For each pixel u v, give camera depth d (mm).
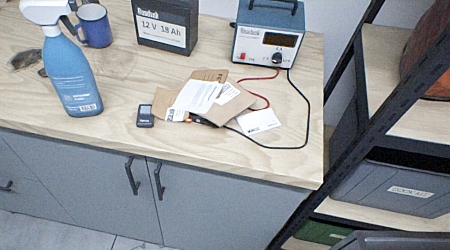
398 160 828
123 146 696
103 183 945
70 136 708
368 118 692
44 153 854
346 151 770
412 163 825
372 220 1036
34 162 919
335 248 675
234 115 677
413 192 917
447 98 704
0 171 1041
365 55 806
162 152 684
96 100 681
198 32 908
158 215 1083
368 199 1012
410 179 862
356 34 888
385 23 880
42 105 729
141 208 1059
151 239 1358
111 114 724
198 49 867
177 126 714
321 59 868
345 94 1113
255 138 706
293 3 737
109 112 727
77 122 707
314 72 838
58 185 1039
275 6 776
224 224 1025
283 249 1426
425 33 688
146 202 1003
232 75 816
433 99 728
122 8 952
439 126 684
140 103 747
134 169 823
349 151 752
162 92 754
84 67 604
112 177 895
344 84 1077
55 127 696
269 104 759
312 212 1045
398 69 781
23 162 939
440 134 672
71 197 1113
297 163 675
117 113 727
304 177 656
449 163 832
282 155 684
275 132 719
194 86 743
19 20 892
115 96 755
